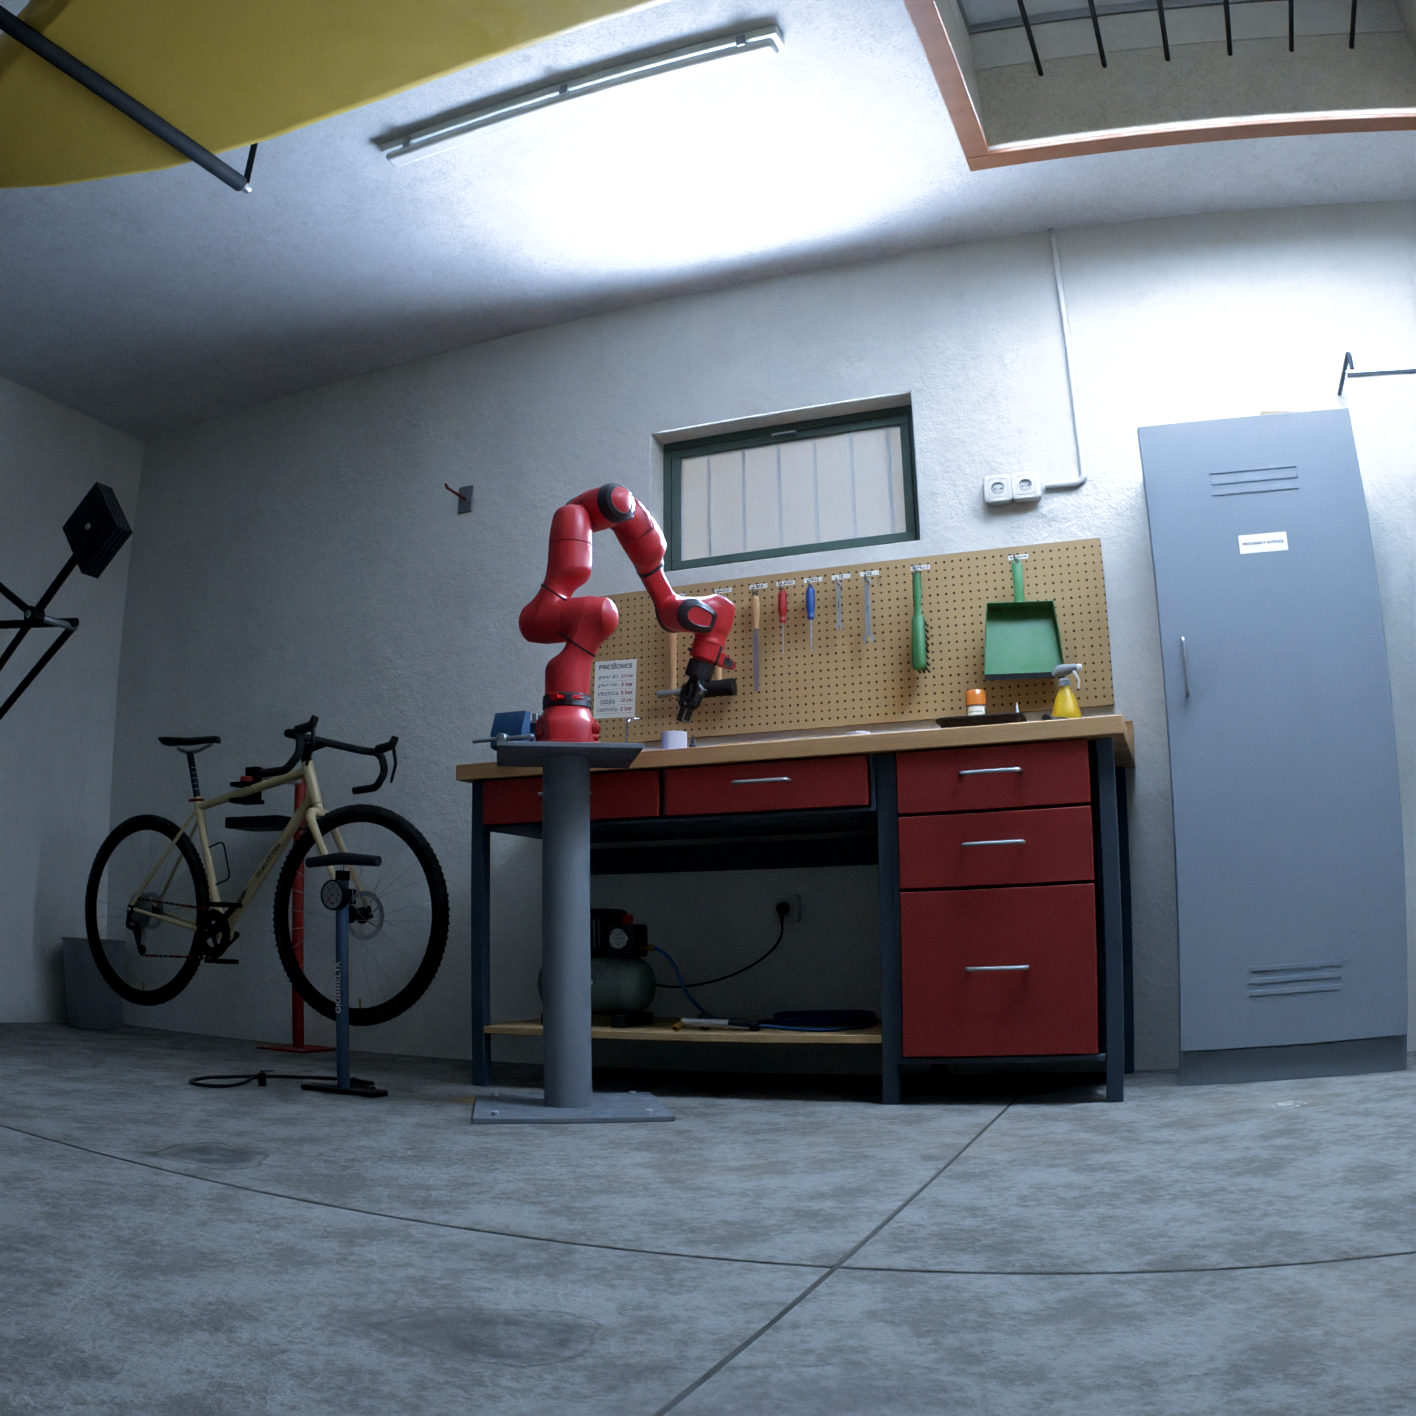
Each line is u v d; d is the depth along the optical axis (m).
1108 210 3.521
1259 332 3.367
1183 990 2.821
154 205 3.297
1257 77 2.969
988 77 3.287
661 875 3.817
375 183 3.346
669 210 3.594
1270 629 2.873
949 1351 1.049
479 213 3.560
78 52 2.071
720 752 3.091
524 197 3.487
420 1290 1.260
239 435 4.855
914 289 3.812
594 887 3.896
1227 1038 2.759
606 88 2.892
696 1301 1.254
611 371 4.188
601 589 4.059
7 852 4.253
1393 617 3.109
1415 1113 1.994
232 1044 4.116
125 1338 0.963
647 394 4.117
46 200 3.152
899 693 3.609
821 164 3.350
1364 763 2.734
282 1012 4.296
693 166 3.358
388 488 4.479
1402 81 2.796
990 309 3.704
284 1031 4.280
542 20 2.208
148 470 5.061
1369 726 2.742
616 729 3.937
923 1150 2.183
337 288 3.952
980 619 3.552
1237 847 2.827
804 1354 1.065
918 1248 1.459
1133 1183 1.747
